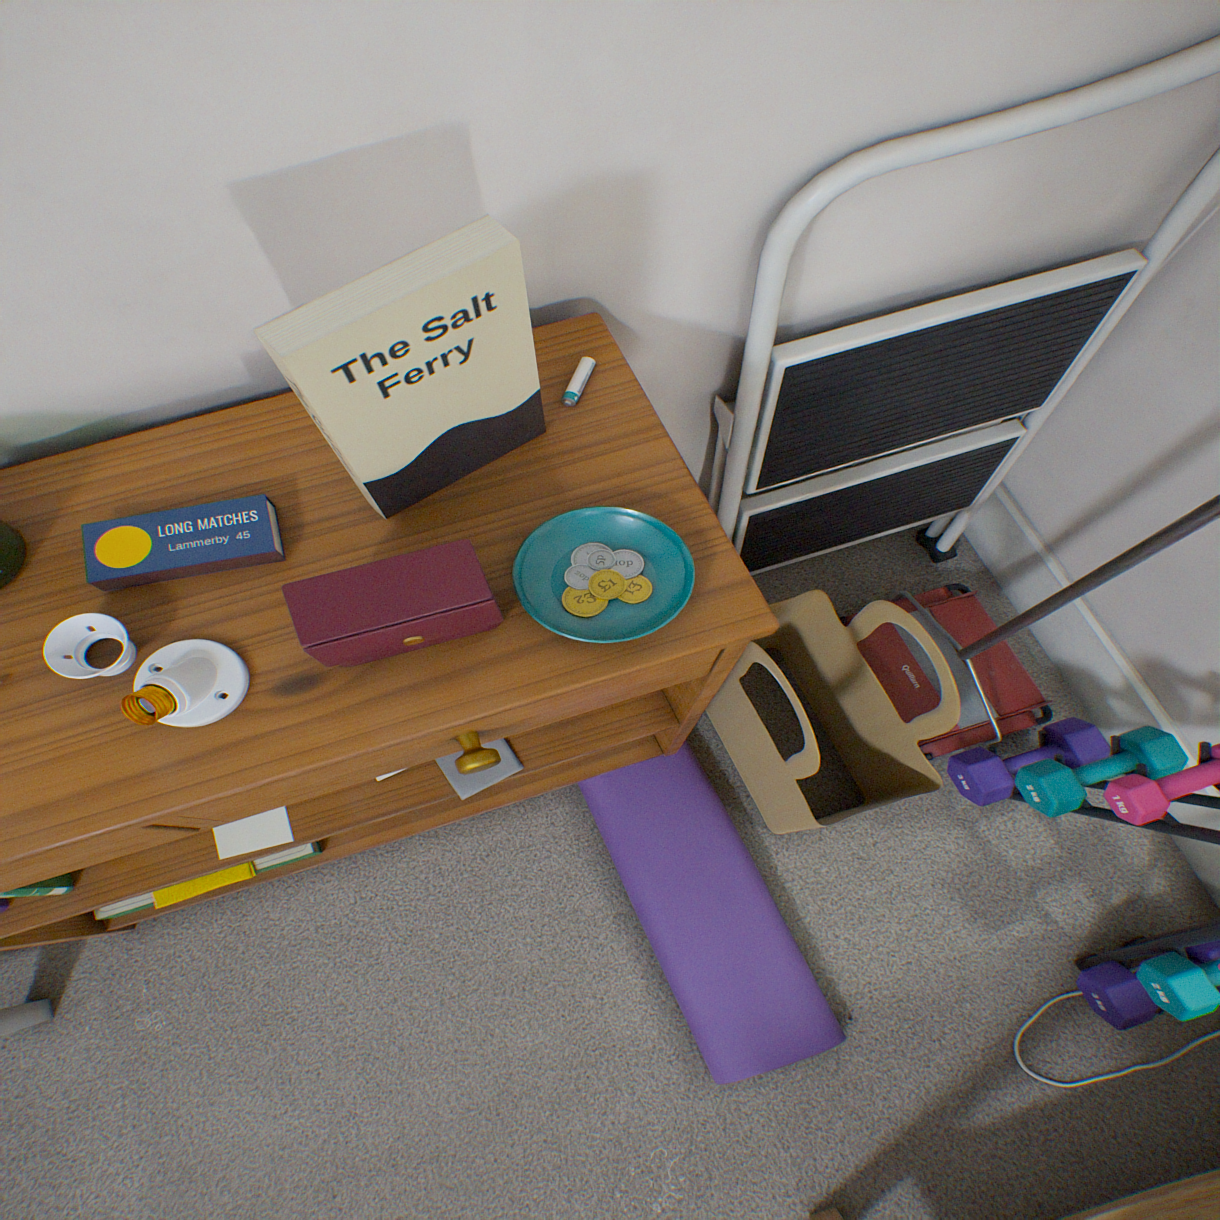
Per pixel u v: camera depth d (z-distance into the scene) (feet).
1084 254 2.747
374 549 1.924
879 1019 3.952
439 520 1.946
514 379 1.750
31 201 1.467
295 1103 3.862
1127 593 3.858
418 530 1.938
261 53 1.353
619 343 2.414
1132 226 2.675
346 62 1.405
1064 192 2.386
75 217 1.519
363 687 1.817
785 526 3.616
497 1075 3.892
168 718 1.776
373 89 1.463
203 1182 3.765
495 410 1.810
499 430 1.890
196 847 3.089
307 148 1.531
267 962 4.064
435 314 1.444
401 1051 3.930
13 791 1.751
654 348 2.493
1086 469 3.762
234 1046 3.943
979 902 4.118
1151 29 1.941
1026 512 4.279
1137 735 3.469
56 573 1.912
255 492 1.975
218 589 1.895
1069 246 2.671
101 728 1.794
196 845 3.091
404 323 1.420
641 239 2.036
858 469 3.456
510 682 1.816
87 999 4.016
